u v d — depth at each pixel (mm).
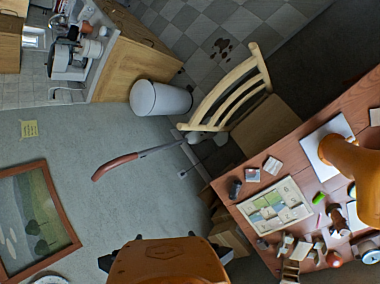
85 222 573
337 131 356
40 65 761
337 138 341
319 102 850
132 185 892
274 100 703
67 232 471
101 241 571
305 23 716
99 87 930
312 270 467
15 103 528
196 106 1450
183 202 1103
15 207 360
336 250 395
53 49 546
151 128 1357
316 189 438
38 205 445
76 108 877
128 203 801
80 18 709
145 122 1345
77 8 993
